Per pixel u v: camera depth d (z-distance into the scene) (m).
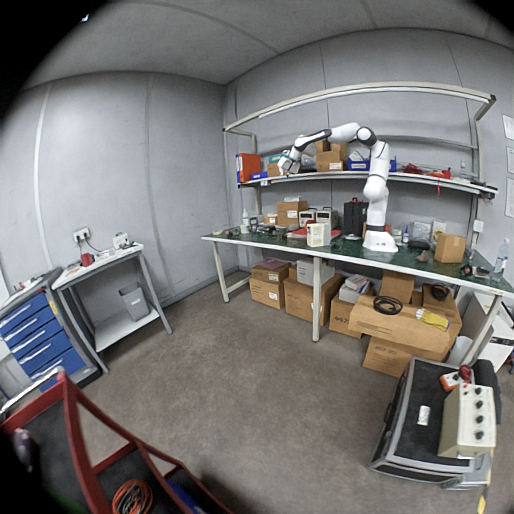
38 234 0.535
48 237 0.647
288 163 1.113
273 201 2.071
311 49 0.972
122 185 1.229
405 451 0.409
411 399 0.624
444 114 0.760
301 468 0.580
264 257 2.502
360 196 1.514
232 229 1.855
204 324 1.685
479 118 0.529
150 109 1.111
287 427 0.809
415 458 0.365
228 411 0.893
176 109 1.361
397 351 0.966
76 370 0.660
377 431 0.713
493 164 0.682
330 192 1.659
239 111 1.778
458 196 1.003
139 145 1.217
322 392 1.016
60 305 0.626
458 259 0.778
